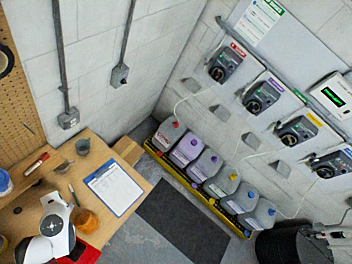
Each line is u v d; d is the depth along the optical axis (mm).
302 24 1257
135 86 1573
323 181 1867
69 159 1257
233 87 1789
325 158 1663
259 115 1816
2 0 490
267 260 2316
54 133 1123
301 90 1494
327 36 1235
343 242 2212
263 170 2219
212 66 1677
